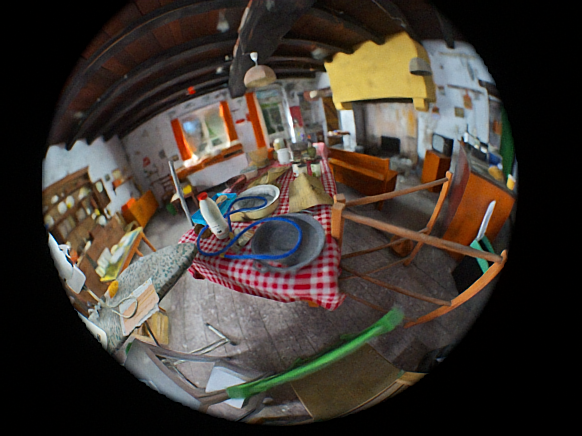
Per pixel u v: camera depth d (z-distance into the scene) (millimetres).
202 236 637
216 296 937
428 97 958
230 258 490
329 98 3935
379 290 677
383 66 1353
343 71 2216
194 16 416
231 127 3365
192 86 1980
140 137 2330
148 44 404
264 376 213
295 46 1720
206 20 561
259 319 727
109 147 1457
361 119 3316
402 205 1361
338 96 2782
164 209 3102
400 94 1399
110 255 775
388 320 109
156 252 445
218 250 559
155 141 2615
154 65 737
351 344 119
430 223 504
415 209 1200
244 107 3278
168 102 2296
